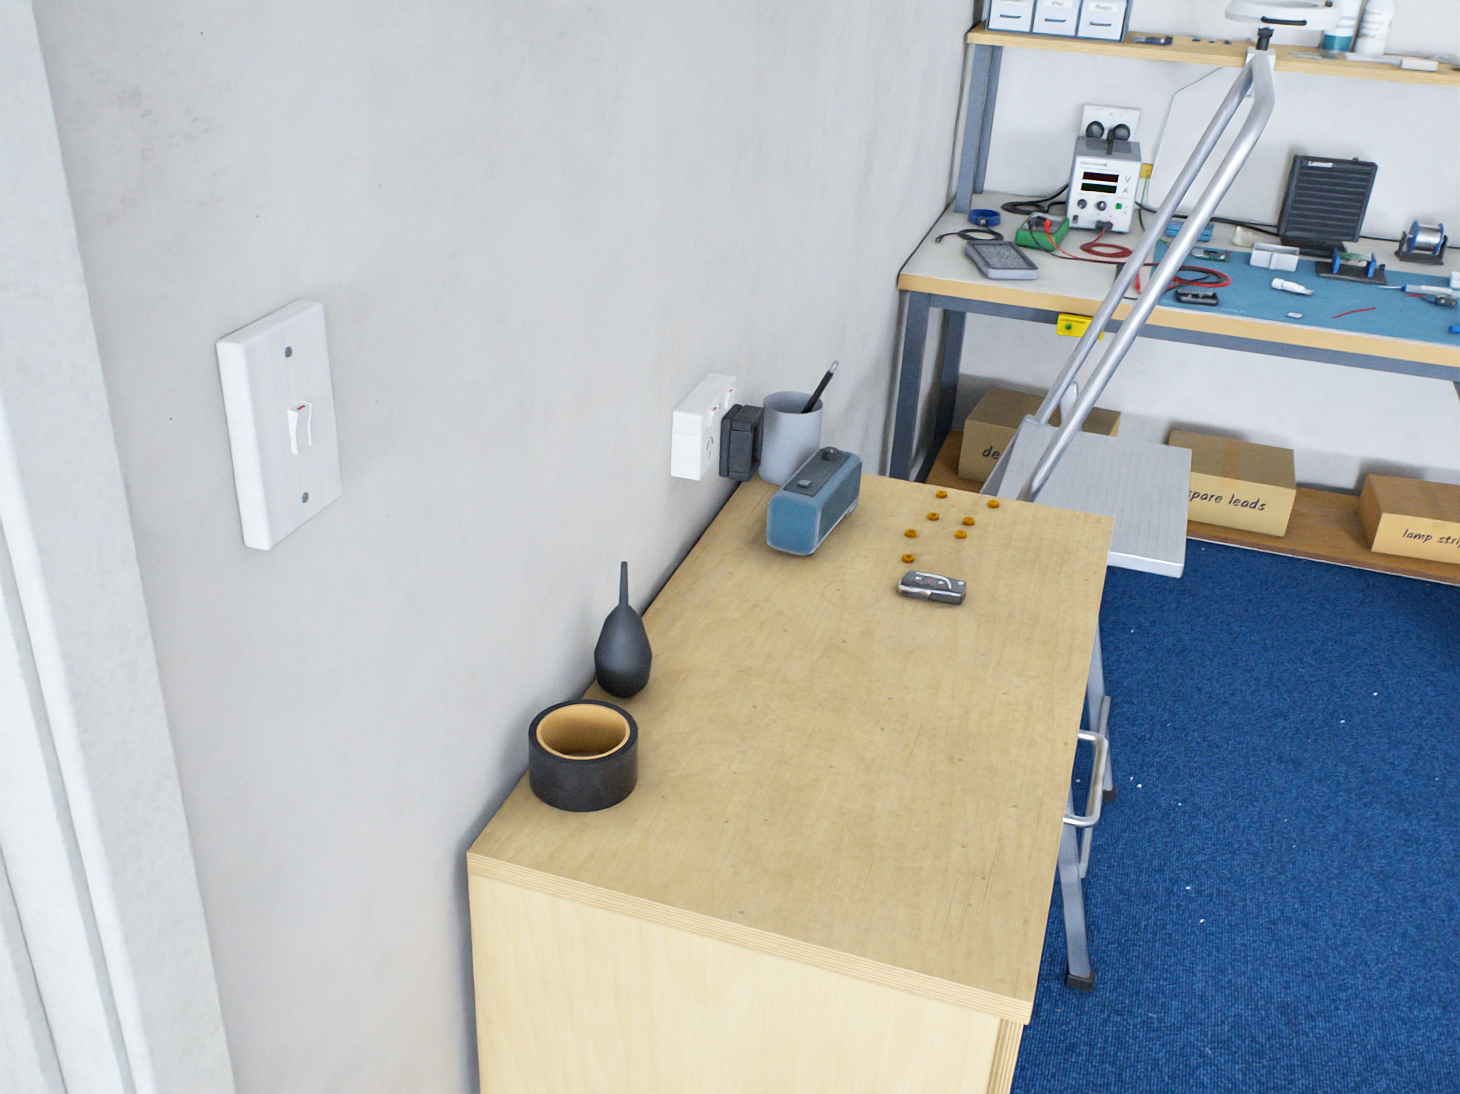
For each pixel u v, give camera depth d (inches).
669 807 43.95
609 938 41.44
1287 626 115.74
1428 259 106.54
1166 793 95.13
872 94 79.35
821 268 75.23
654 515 55.03
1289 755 99.69
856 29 72.54
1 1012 27.49
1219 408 123.24
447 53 32.89
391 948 39.24
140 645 25.30
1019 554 60.05
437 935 42.20
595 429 46.95
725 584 56.59
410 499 35.28
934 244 105.01
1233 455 115.85
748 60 55.63
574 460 45.64
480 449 38.66
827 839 42.95
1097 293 96.05
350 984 37.21
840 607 55.39
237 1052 32.31
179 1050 29.02
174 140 24.46
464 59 33.72
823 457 61.01
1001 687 50.85
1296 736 101.81
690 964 40.86
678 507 57.98
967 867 42.11
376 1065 39.77
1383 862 89.85
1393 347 90.20
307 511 29.64
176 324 25.42
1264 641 113.45
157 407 25.34
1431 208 110.78
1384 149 109.92
